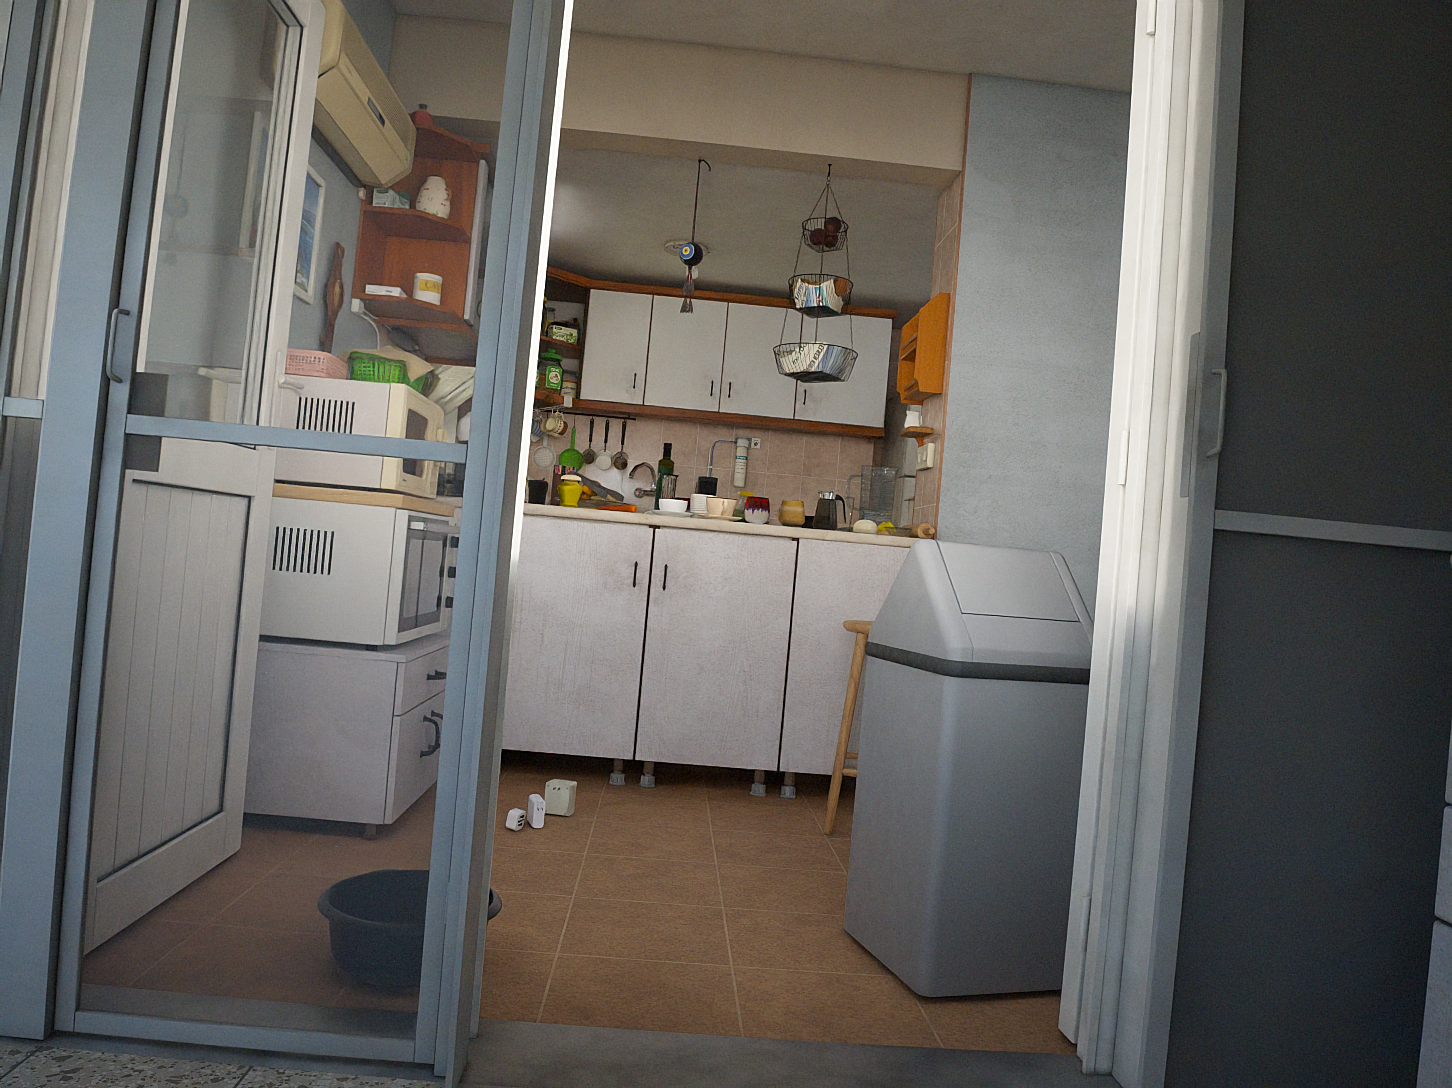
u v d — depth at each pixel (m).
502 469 1.395
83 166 1.444
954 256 3.639
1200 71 1.622
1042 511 3.606
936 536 3.585
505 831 2.743
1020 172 3.628
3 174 1.438
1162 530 1.632
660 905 2.270
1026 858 1.908
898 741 2.024
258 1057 1.440
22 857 1.420
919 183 3.796
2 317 1.449
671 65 3.594
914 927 1.894
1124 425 1.734
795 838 2.937
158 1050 1.429
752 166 3.818
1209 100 1.585
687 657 3.365
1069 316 3.625
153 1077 1.364
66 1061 1.377
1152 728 1.605
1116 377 1.777
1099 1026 1.618
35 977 1.417
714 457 5.799
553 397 5.315
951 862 1.862
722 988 1.852
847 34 3.442
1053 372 3.618
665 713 3.358
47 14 1.462
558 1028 1.626
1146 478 1.640
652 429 5.785
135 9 1.452
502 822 2.829
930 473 3.720
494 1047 1.543
